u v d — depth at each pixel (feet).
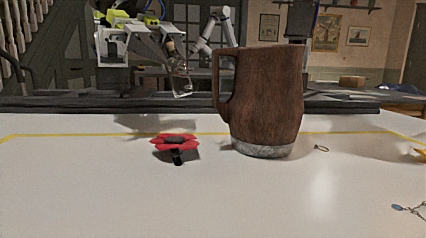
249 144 1.216
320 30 17.815
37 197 0.831
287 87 1.138
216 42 17.595
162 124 1.807
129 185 0.928
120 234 0.670
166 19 16.449
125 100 2.078
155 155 1.224
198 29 17.302
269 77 1.124
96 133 1.542
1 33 5.813
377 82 19.335
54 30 7.954
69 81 8.971
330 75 18.778
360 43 18.381
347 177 1.052
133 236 0.664
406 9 17.179
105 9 1.510
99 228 0.691
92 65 10.999
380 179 1.044
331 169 1.127
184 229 0.697
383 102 5.502
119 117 1.975
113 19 1.293
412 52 17.339
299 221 0.748
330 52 18.345
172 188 0.916
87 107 2.065
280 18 17.345
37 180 0.944
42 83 7.334
